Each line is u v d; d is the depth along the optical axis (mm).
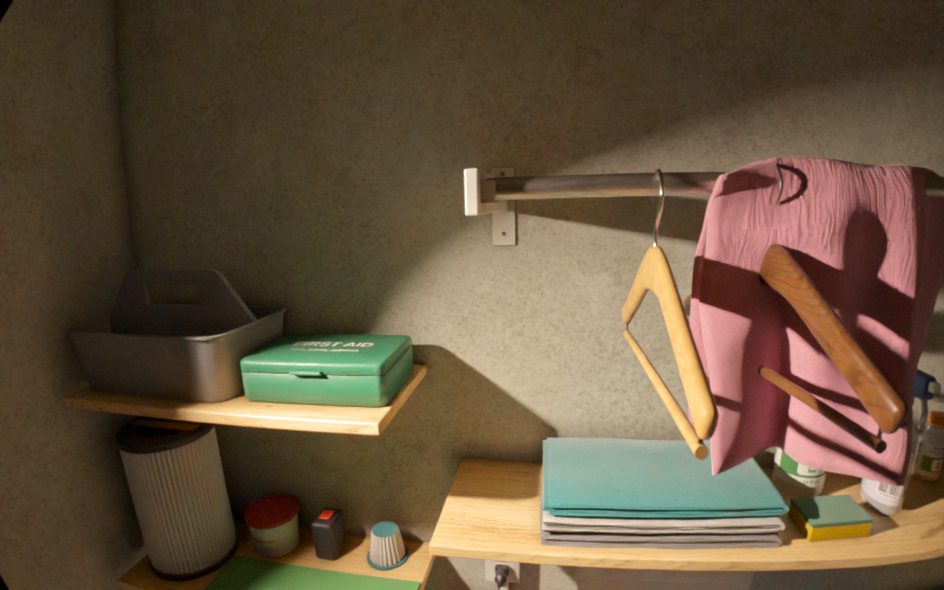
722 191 480
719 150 748
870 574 849
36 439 720
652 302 812
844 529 628
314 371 701
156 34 848
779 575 877
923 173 458
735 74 721
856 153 714
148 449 784
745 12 699
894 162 706
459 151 810
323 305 905
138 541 931
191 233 918
